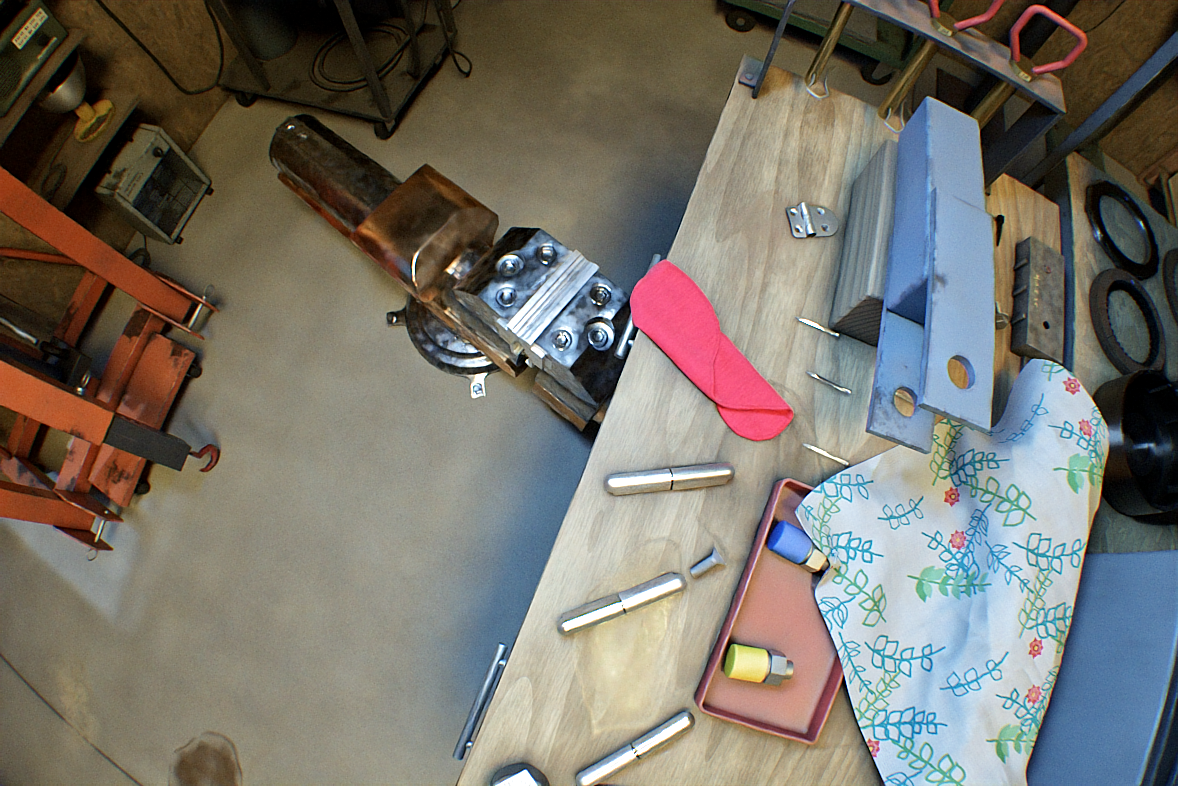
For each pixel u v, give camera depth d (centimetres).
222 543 130.5
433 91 169.2
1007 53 43.2
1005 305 55.3
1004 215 58.7
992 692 35.8
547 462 139.3
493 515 135.5
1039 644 36.7
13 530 126.3
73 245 94.1
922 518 47.1
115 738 113.0
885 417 40.2
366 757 118.3
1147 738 27.6
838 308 51.7
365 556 131.6
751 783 42.3
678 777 42.5
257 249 152.7
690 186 161.4
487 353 125.1
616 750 43.1
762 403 50.2
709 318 52.8
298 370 143.4
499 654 53.5
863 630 43.8
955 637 40.7
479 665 125.9
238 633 124.6
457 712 122.6
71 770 107.8
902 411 51.6
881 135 60.7
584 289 92.3
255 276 150.4
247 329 146.1
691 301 53.4
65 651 118.3
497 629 128.4
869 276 45.7
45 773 105.9
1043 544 39.0
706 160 58.3
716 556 46.1
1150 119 150.3
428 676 124.7
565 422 142.0
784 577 47.0
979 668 37.2
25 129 97.4
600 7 182.2
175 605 125.2
